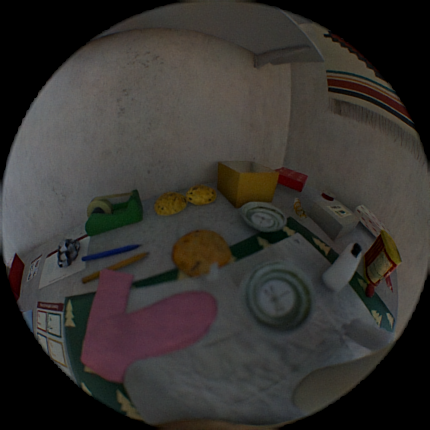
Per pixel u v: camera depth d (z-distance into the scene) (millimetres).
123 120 187
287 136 525
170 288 134
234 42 116
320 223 237
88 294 94
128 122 198
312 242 201
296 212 278
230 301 125
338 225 184
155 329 87
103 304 90
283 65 237
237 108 323
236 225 241
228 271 158
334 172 385
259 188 281
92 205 175
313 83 231
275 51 119
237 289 136
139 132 231
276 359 61
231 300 126
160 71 147
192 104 255
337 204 253
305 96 315
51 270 81
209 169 410
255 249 192
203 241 188
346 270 94
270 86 307
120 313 89
